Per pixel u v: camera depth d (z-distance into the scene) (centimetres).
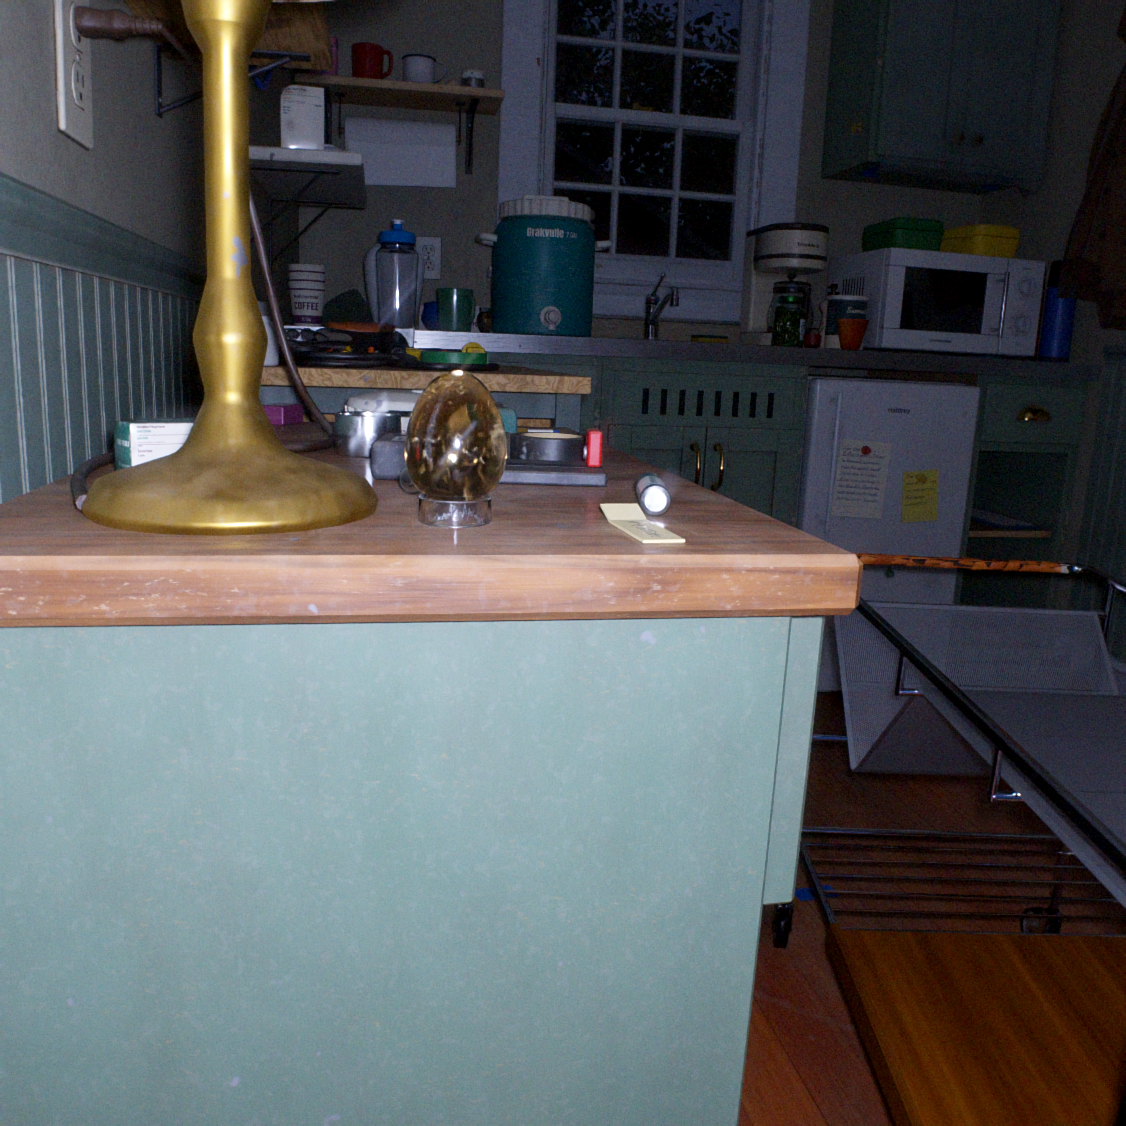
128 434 48.1
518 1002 40.2
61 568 31.6
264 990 37.8
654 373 221.2
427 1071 40.1
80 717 33.9
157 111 89.0
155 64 88.1
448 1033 39.9
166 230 95.6
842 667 123.5
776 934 140.2
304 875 37.0
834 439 225.0
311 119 146.3
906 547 239.8
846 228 282.1
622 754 38.5
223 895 36.5
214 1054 38.0
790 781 41.5
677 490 53.5
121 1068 37.3
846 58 259.7
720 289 273.2
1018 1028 92.7
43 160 59.6
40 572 31.4
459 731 36.9
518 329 210.4
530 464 55.9
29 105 56.8
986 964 103.0
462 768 37.2
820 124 273.6
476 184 259.2
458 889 38.4
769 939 145.2
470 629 36.0
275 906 37.0
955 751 108.4
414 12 246.3
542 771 37.9
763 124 270.4
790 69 266.5
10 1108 36.8
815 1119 109.6
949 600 245.8
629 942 40.6
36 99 58.0
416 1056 39.8
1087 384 244.1
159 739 34.7
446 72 239.1
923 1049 89.6
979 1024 93.2
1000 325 235.9
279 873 36.8
